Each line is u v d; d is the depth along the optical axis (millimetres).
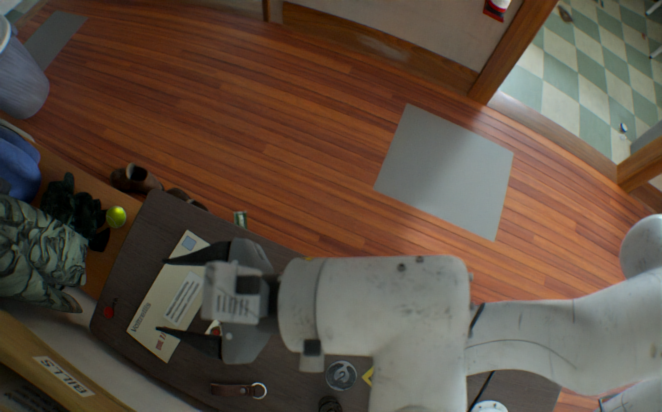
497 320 309
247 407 610
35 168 973
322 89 1760
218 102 1698
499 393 647
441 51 1640
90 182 1058
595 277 1583
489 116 1803
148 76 1724
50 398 278
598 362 195
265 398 619
